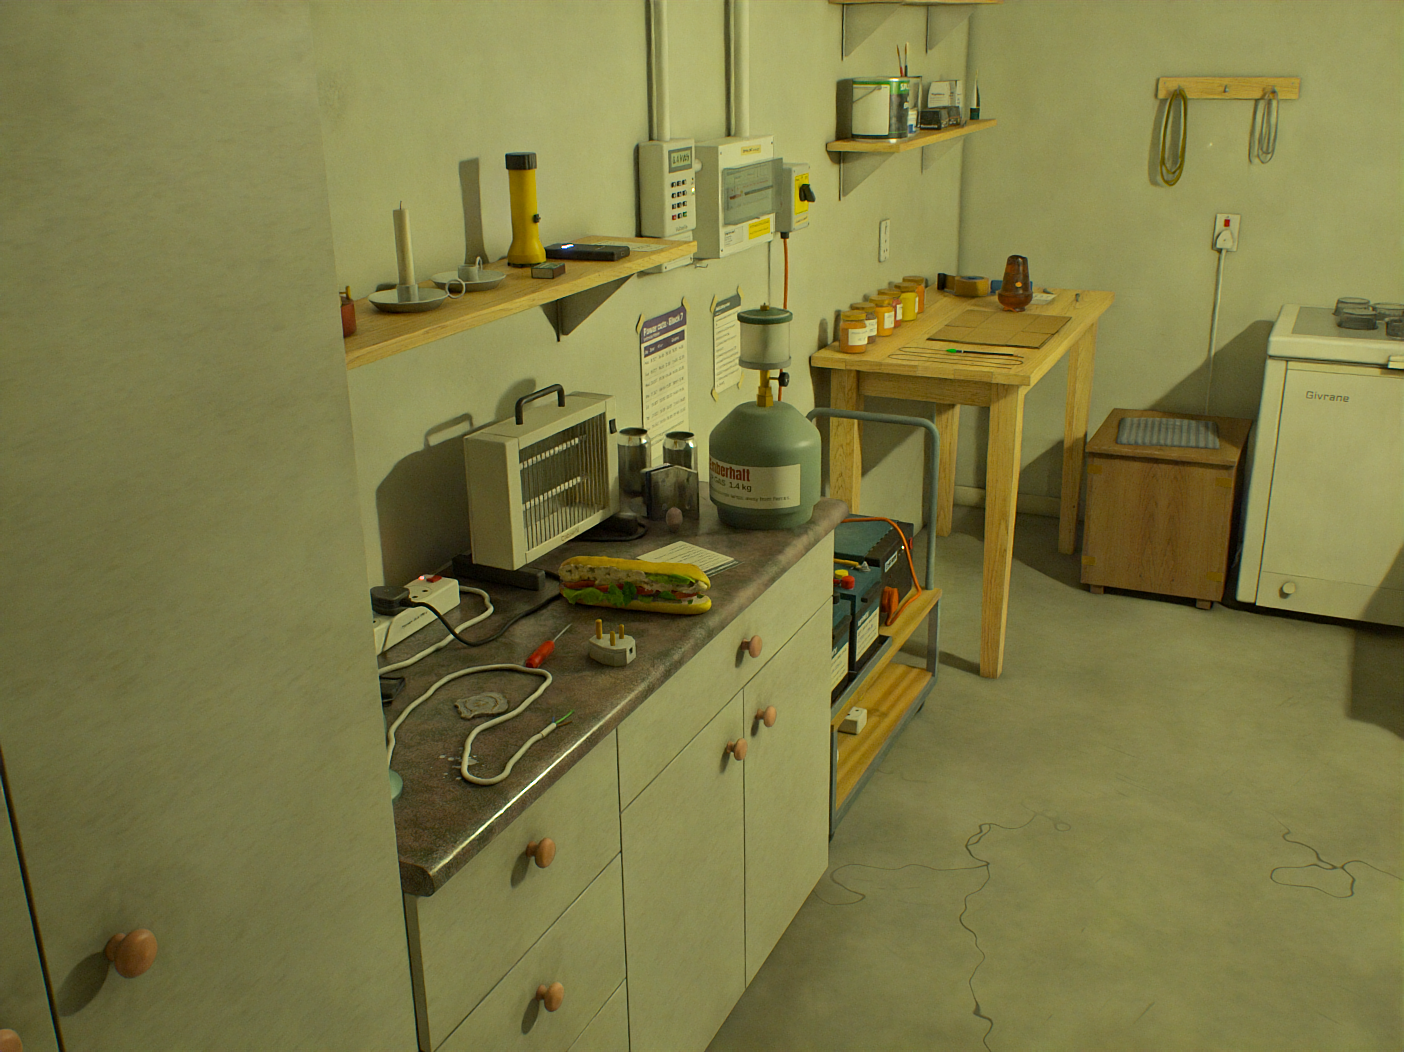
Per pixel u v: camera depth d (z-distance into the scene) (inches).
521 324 94.05
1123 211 181.84
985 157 187.30
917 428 186.14
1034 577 177.15
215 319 42.22
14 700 37.44
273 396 44.96
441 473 87.90
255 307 43.69
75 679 39.21
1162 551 165.94
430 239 83.64
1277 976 102.85
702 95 114.34
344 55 74.63
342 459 48.51
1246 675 149.89
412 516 85.71
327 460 47.79
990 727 139.75
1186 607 167.41
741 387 129.87
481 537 85.58
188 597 42.73
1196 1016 98.87
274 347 44.70
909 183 168.55
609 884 75.20
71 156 36.79
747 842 93.92
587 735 68.45
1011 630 161.87
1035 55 180.45
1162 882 114.25
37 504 37.28
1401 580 155.94
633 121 104.39
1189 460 160.31
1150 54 174.52
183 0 39.49
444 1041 62.01
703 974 89.74
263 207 43.43
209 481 42.89
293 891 49.21
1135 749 135.10
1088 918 109.83
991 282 174.74
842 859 118.10
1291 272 175.43
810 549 94.52
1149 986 102.01
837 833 121.90
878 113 139.79
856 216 152.69
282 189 44.08
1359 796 126.35
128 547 40.32
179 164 40.15
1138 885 113.91
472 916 62.66
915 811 125.10
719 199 112.47
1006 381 136.66
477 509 85.03
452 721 69.41
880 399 169.50
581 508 91.24
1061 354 148.39
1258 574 162.74
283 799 48.06
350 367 65.12
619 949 77.48
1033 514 199.71
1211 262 179.15
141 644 41.26
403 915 55.69
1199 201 177.47
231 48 41.36
